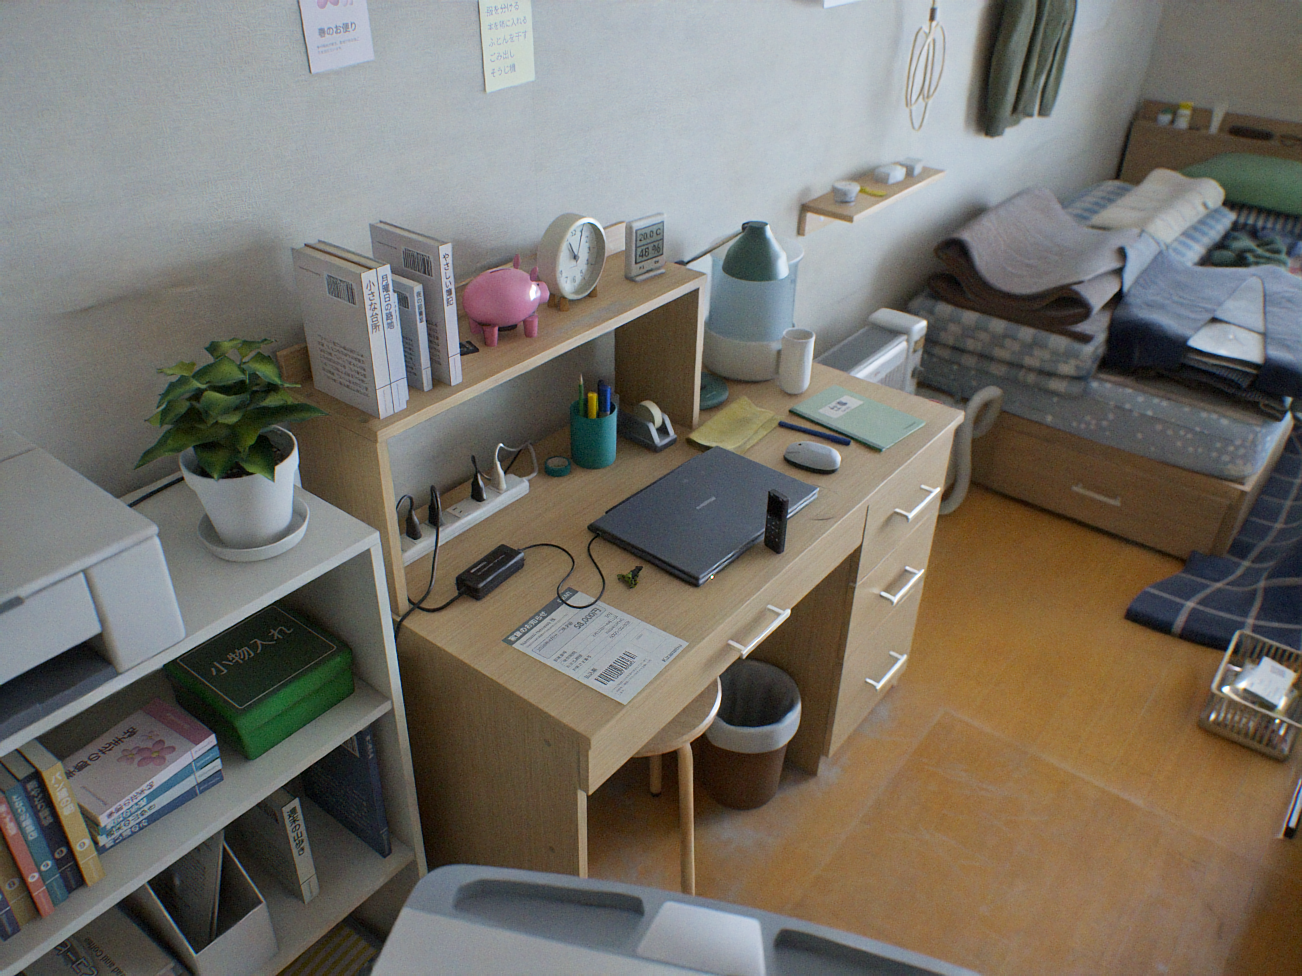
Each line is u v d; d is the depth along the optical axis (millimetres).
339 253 1307
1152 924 1920
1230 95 4123
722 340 2079
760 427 1962
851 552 1888
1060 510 3011
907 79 2482
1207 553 2798
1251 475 2748
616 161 1853
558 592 1534
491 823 1572
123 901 1402
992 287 2855
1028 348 2824
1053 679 2462
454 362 1420
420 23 1429
